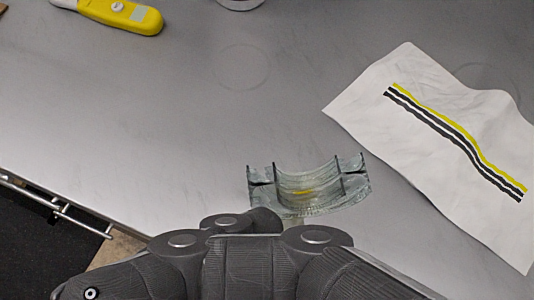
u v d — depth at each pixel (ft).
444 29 1.666
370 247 1.256
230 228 0.529
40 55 1.560
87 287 0.298
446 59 1.595
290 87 1.520
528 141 1.427
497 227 1.282
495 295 1.198
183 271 0.347
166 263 0.342
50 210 4.216
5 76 1.512
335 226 1.283
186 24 1.646
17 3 1.677
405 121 1.412
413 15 1.696
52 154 1.373
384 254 1.248
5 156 1.366
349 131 1.420
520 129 1.448
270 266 0.351
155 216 1.285
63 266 4.019
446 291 1.203
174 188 1.328
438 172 1.317
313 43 1.617
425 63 1.547
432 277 1.220
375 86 1.496
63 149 1.383
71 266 4.021
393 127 1.434
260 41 1.616
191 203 1.307
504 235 1.270
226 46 1.600
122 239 4.167
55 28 1.622
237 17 1.669
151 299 0.320
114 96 1.483
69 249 4.096
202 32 1.629
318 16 1.680
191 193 1.322
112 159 1.370
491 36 1.655
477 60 1.597
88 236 4.160
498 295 1.198
